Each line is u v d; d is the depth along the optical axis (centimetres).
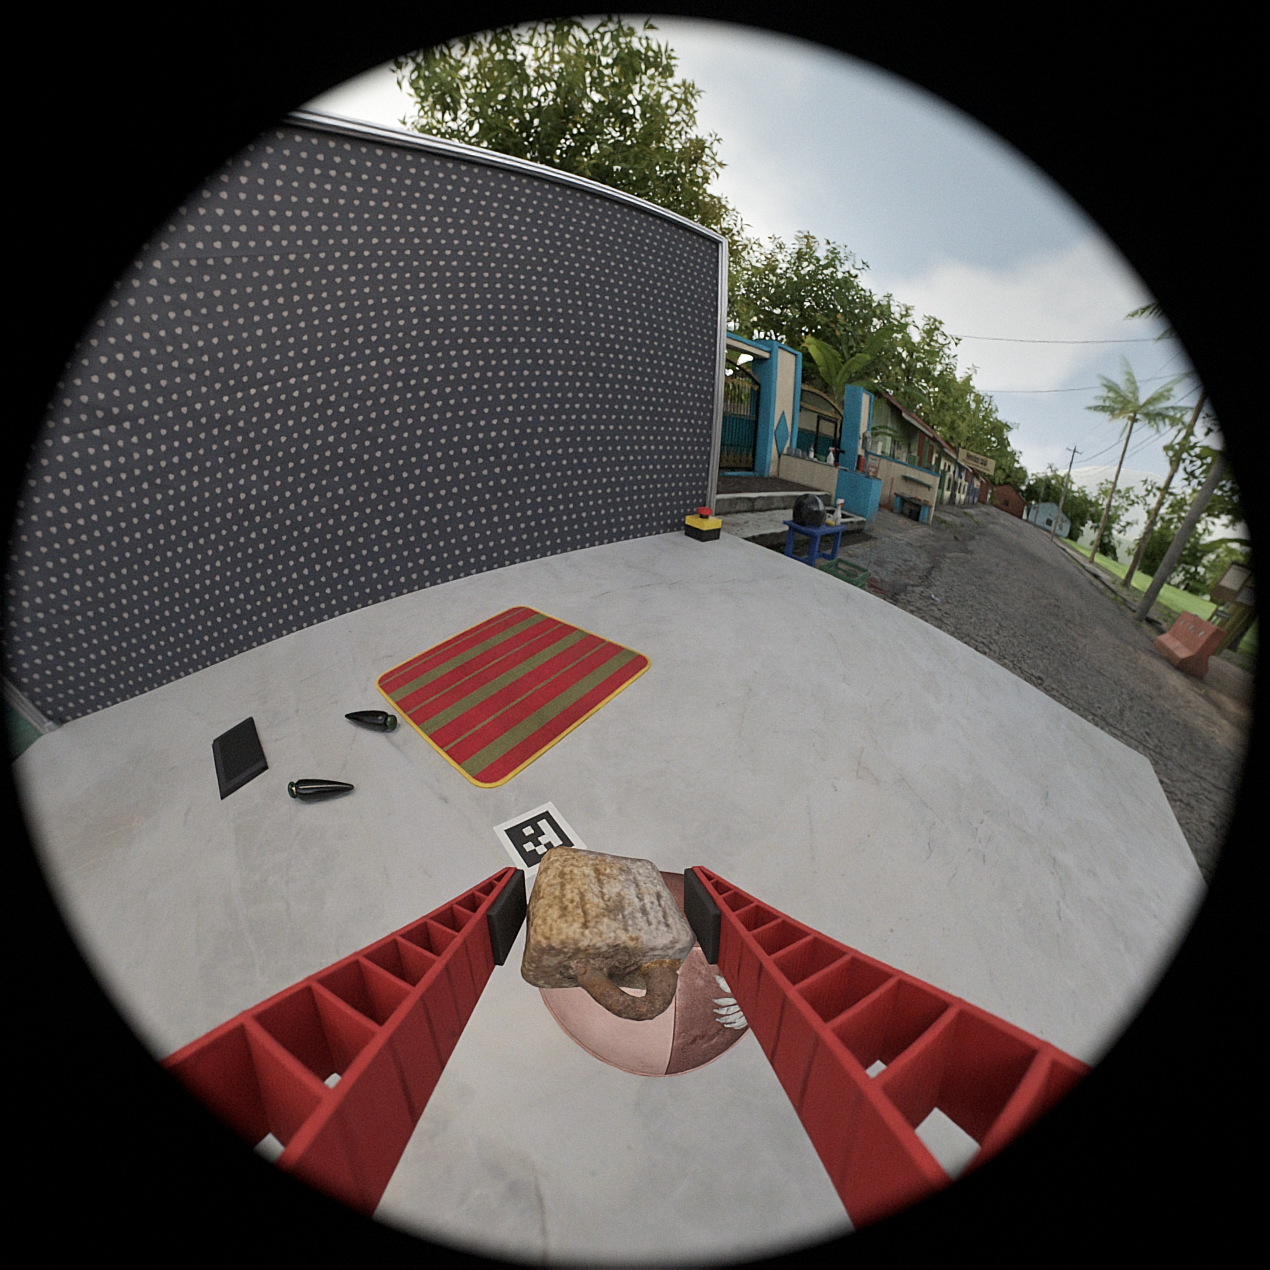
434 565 73.2
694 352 84.1
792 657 57.5
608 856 10.1
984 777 34.5
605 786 37.2
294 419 42.1
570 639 58.9
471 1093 12.1
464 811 33.2
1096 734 36.9
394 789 34.0
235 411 33.9
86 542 23.3
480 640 57.8
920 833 29.9
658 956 7.1
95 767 21.9
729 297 471.9
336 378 43.5
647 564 86.4
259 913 18.2
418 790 34.4
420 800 33.5
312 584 57.7
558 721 44.3
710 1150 9.8
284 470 45.2
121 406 20.8
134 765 24.7
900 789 35.3
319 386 42.2
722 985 16.8
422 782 35.4
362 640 57.0
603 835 32.5
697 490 107.1
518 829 32.3
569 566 84.0
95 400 18.1
